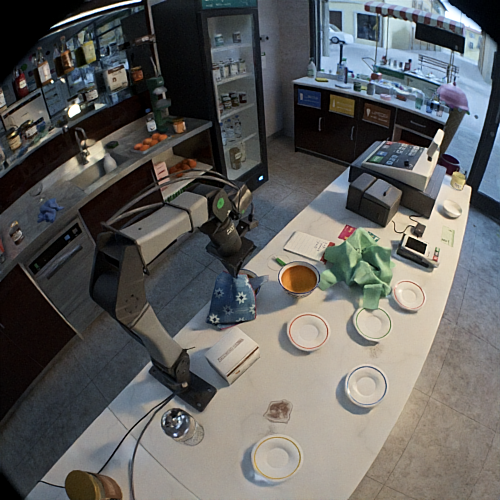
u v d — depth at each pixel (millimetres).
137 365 1723
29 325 1373
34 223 1312
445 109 2109
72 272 1572
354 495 1172
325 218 1100
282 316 840
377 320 805
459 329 1739
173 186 2082
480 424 1288
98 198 1507
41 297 1403
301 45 2556
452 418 1360
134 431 632
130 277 402
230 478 562
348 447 594
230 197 616
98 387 1614
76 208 1383
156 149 1671
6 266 1102
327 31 8393
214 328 826
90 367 1705
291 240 1021
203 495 532
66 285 1564
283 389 704
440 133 978
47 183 1563
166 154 2380
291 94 3150
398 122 2264
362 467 557
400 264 939
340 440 608
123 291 397
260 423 650
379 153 1172
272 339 796
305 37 2448
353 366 729
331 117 2682
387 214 1000
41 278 1378
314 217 1106
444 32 1510
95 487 423
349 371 721
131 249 386
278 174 3005
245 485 550
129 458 582
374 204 1014
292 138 3598
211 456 598
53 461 1235
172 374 613
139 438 615
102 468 551
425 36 1671
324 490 531
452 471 1145
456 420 1346
